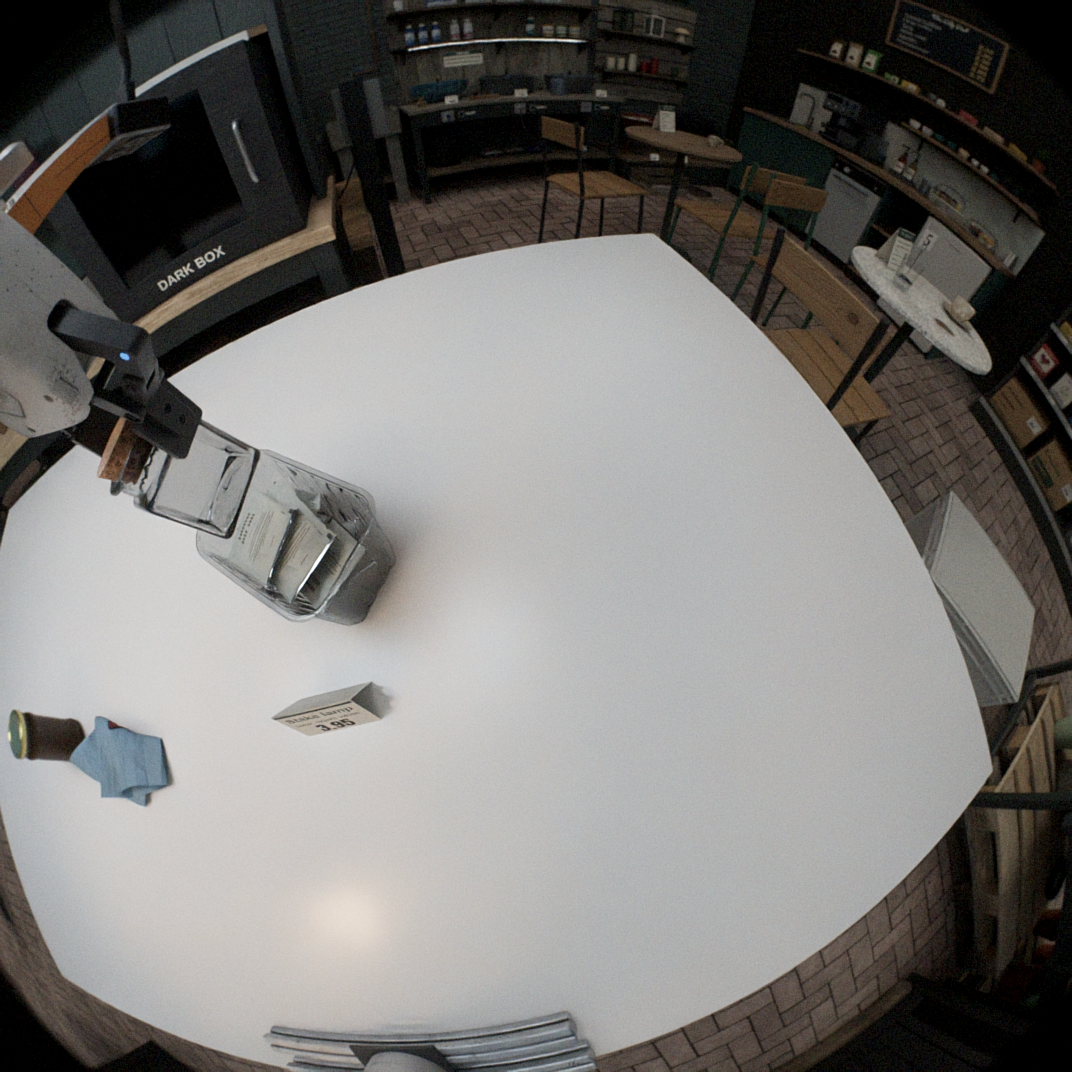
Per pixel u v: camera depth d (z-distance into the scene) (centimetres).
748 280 186.6
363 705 34.5
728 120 236.2
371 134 83.0
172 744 30.9
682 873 28.2
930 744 30.9
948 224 105.2
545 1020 20.6
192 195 49.6
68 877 17.5
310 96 138.2
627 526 41.9
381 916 26.0
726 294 177.6
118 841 23.9
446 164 210.4
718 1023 56.8
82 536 41.1
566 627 37.8
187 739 31.4
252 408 49.4
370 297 59.1
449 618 38.1
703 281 61.8
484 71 166.0
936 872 68.5
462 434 46.5
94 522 42.2
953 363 179.1
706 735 33.6
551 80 160.0
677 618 38.1
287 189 43.2
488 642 37.2
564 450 45.6
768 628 37.5
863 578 39.6
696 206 136.4
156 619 36.7
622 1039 19.5
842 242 188.8
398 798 31.2
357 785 31.4
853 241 179.8
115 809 25.8
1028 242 73.3
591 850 29.6
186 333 55.3
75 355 7.4
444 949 24.9
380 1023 19.6
